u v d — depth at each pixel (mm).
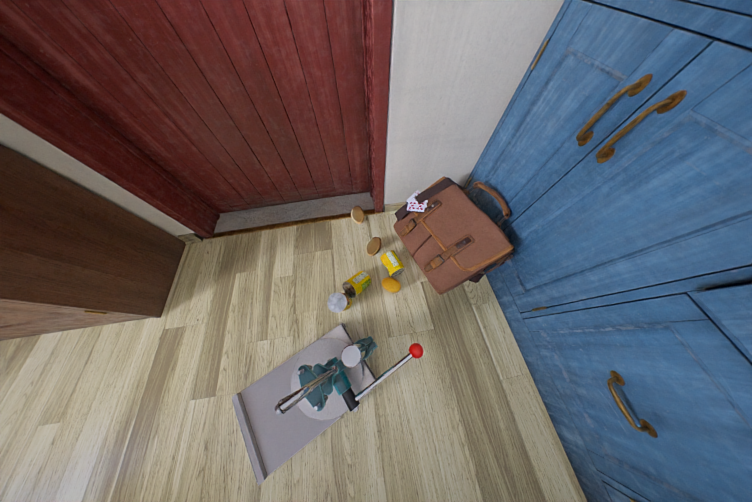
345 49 512
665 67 266
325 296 783
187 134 631
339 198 1041
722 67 223
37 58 420
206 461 541
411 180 820
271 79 543
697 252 265
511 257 594
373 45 412
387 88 494
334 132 720
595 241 395
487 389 620
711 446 274
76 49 421
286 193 955
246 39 462
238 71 514
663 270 302
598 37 331
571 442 513
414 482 517
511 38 437
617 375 384
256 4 416
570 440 516
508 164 594
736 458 253
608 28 316
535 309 568
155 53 453
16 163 453
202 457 546
